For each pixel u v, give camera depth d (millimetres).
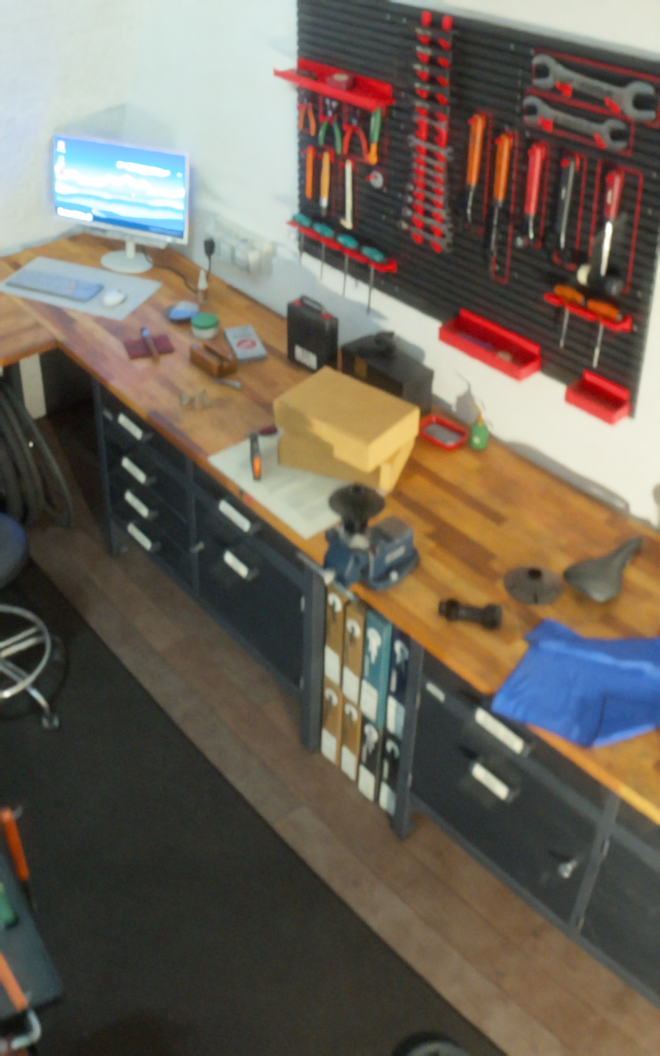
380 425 2702
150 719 2978
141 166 3853
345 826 2601
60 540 3764
